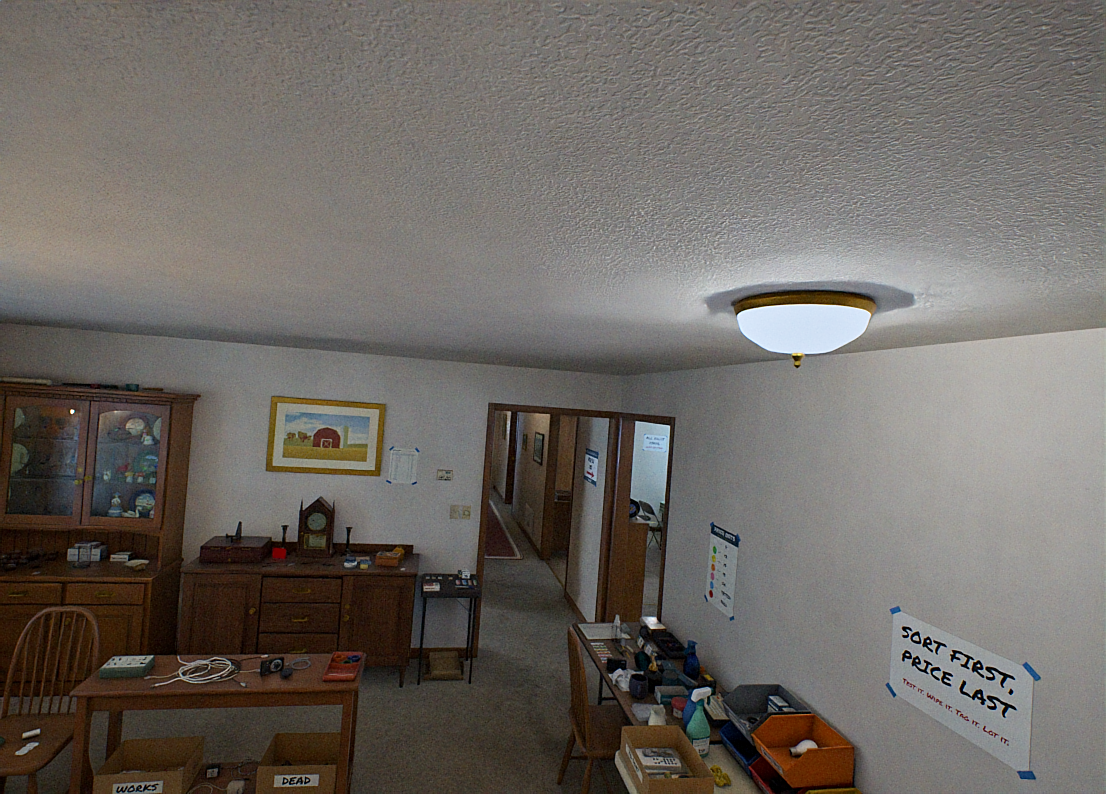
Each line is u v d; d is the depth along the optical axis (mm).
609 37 411
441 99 514
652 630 3348
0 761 2261
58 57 491
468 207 801
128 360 3945
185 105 561
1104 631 1262
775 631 2418
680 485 3429
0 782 2549
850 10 366
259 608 3665
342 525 4216
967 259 871
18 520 3521
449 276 1273
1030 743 1394
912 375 1821
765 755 1992
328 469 4163
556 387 4517
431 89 498
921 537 1744
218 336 3586
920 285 1047
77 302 2303
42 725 2507
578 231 874
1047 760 1355
